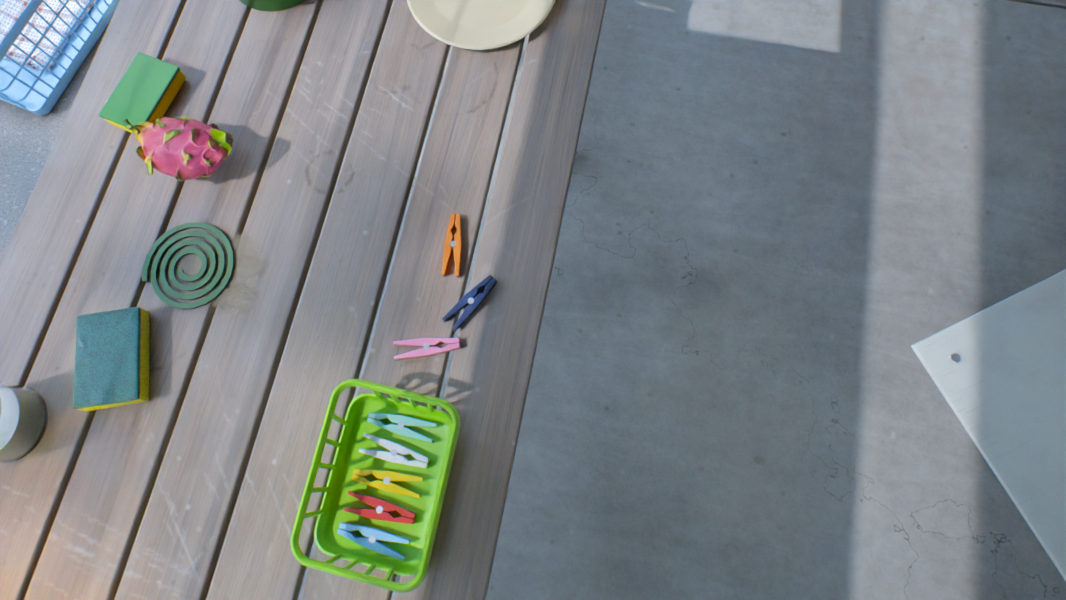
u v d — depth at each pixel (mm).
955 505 1451
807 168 1711
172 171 971
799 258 1641
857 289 1608
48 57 1940
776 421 1527
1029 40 1782
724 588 1430
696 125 1769
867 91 1767
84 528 869
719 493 1488
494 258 946
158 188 1015
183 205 1003
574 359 1600
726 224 1679
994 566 1410
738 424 1531
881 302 1595
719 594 1427
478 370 899
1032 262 1601
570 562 1465
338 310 937
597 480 1513
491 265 943
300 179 1004
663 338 1602
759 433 1522
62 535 868
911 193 1673
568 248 1687
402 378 902
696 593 1431
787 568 1434
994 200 1654
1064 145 1686
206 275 961
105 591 844
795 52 1817
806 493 1477
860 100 1760
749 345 1584
